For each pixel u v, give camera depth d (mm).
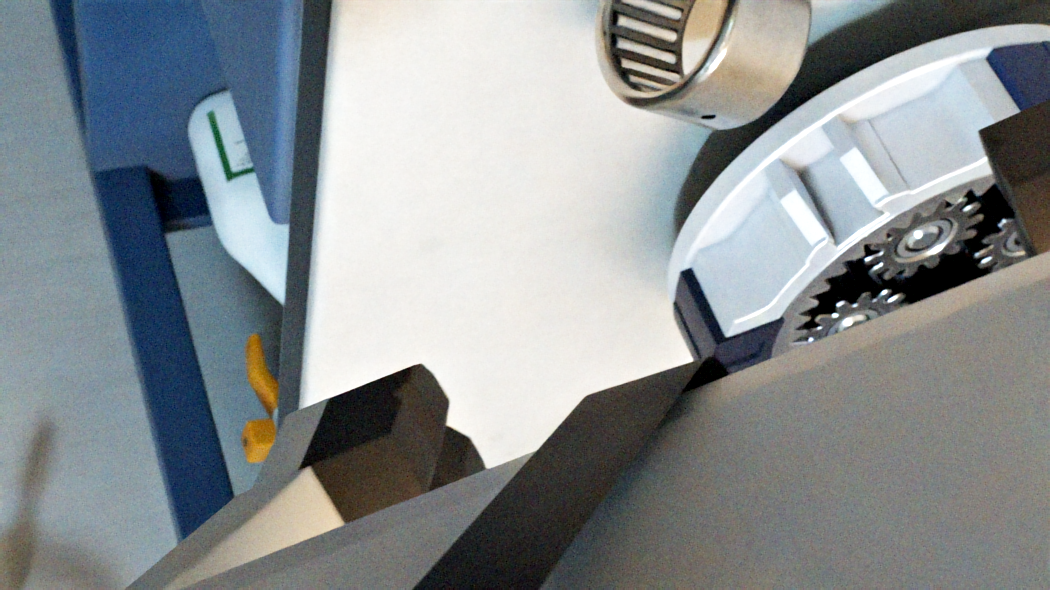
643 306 352
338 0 248
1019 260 311
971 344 85
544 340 350
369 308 317
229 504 140
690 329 304
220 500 774
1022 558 68
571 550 86
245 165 830
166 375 812
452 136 281
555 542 74
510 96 277
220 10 341
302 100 284
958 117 275
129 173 886
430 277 315
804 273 282
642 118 295
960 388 82
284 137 309
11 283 992
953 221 290
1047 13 310
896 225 282
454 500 98
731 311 289
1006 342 84
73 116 1080
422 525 97
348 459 139
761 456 85
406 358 337
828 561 74
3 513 899
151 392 805
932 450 78
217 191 832
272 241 813
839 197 280
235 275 1022
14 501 905
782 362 95
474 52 265
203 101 859
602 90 284
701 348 300
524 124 285
